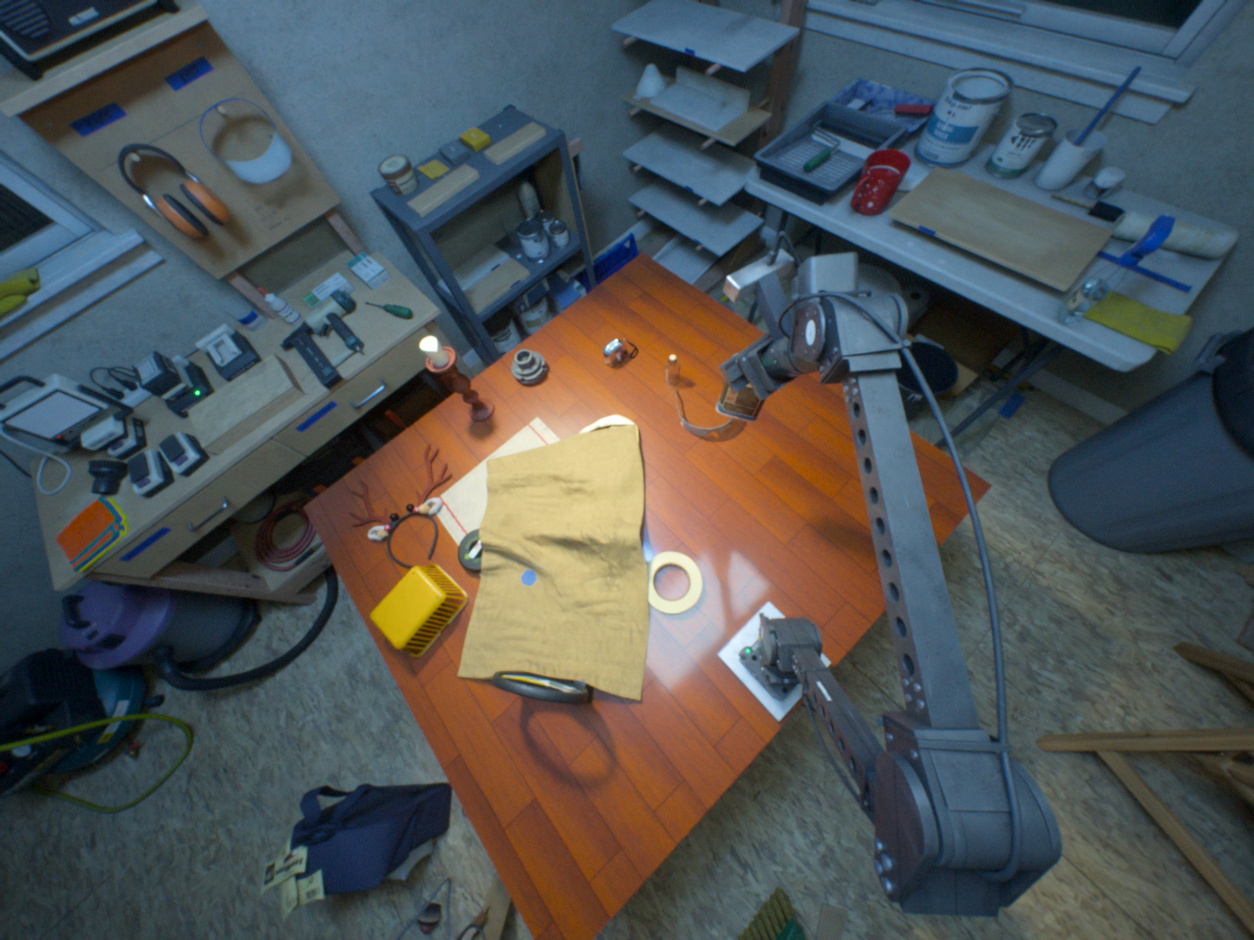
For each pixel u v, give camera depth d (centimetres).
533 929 69.7
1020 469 161.7
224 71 93.5
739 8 162.4
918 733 28.6
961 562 150.9
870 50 142.0
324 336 127.2
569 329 123.6
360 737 152.5
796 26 143.2
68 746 139.3
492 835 75.7
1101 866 114.5
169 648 145.5
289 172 112.1
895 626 33.3
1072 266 102.4
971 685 135.5
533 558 92.4
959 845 25.9
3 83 78.7
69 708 138.7
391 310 124.3
